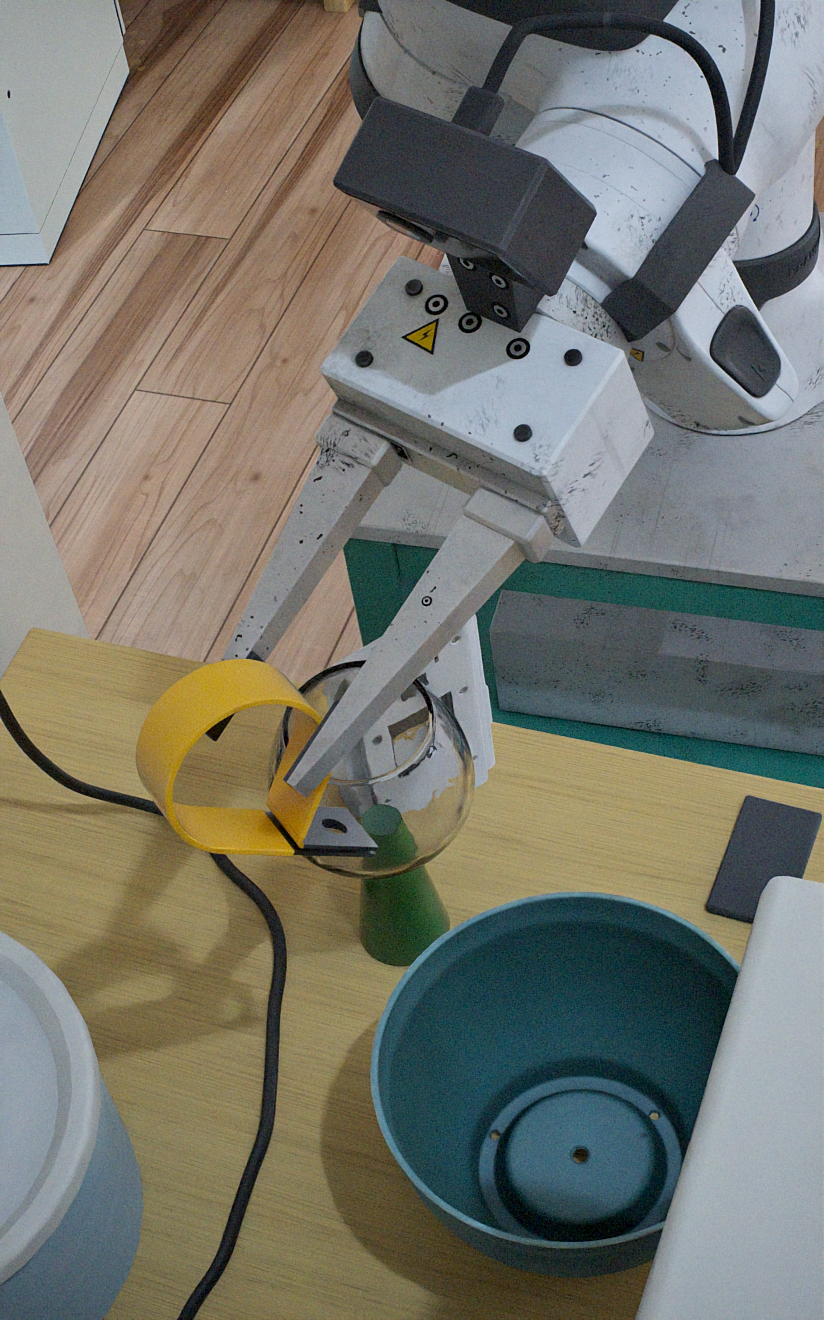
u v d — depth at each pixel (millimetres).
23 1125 743
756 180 656
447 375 630
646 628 1416
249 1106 864
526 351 624
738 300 651
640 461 1276
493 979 818
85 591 1863
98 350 2100
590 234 621
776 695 1402
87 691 1037
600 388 612
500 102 580
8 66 2050
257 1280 807
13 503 1075
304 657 1775
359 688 623
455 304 639
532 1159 813
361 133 574
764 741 1448
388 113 571
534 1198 800
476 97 581
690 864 920
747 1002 473
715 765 1452
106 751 1008
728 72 635
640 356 681
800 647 1387
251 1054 881
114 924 937
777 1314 419
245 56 2465
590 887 919
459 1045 821
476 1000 819
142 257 2202
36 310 2162
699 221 626
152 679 1037
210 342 2085
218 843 639
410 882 866
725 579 1212
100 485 1958
